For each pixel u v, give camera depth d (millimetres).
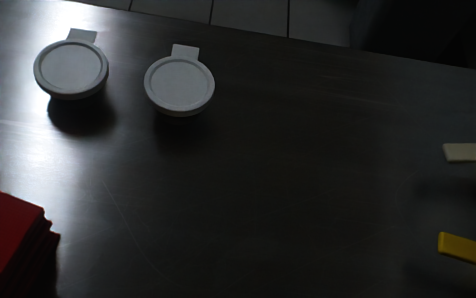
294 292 400
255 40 545
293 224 432
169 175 440
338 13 1948
